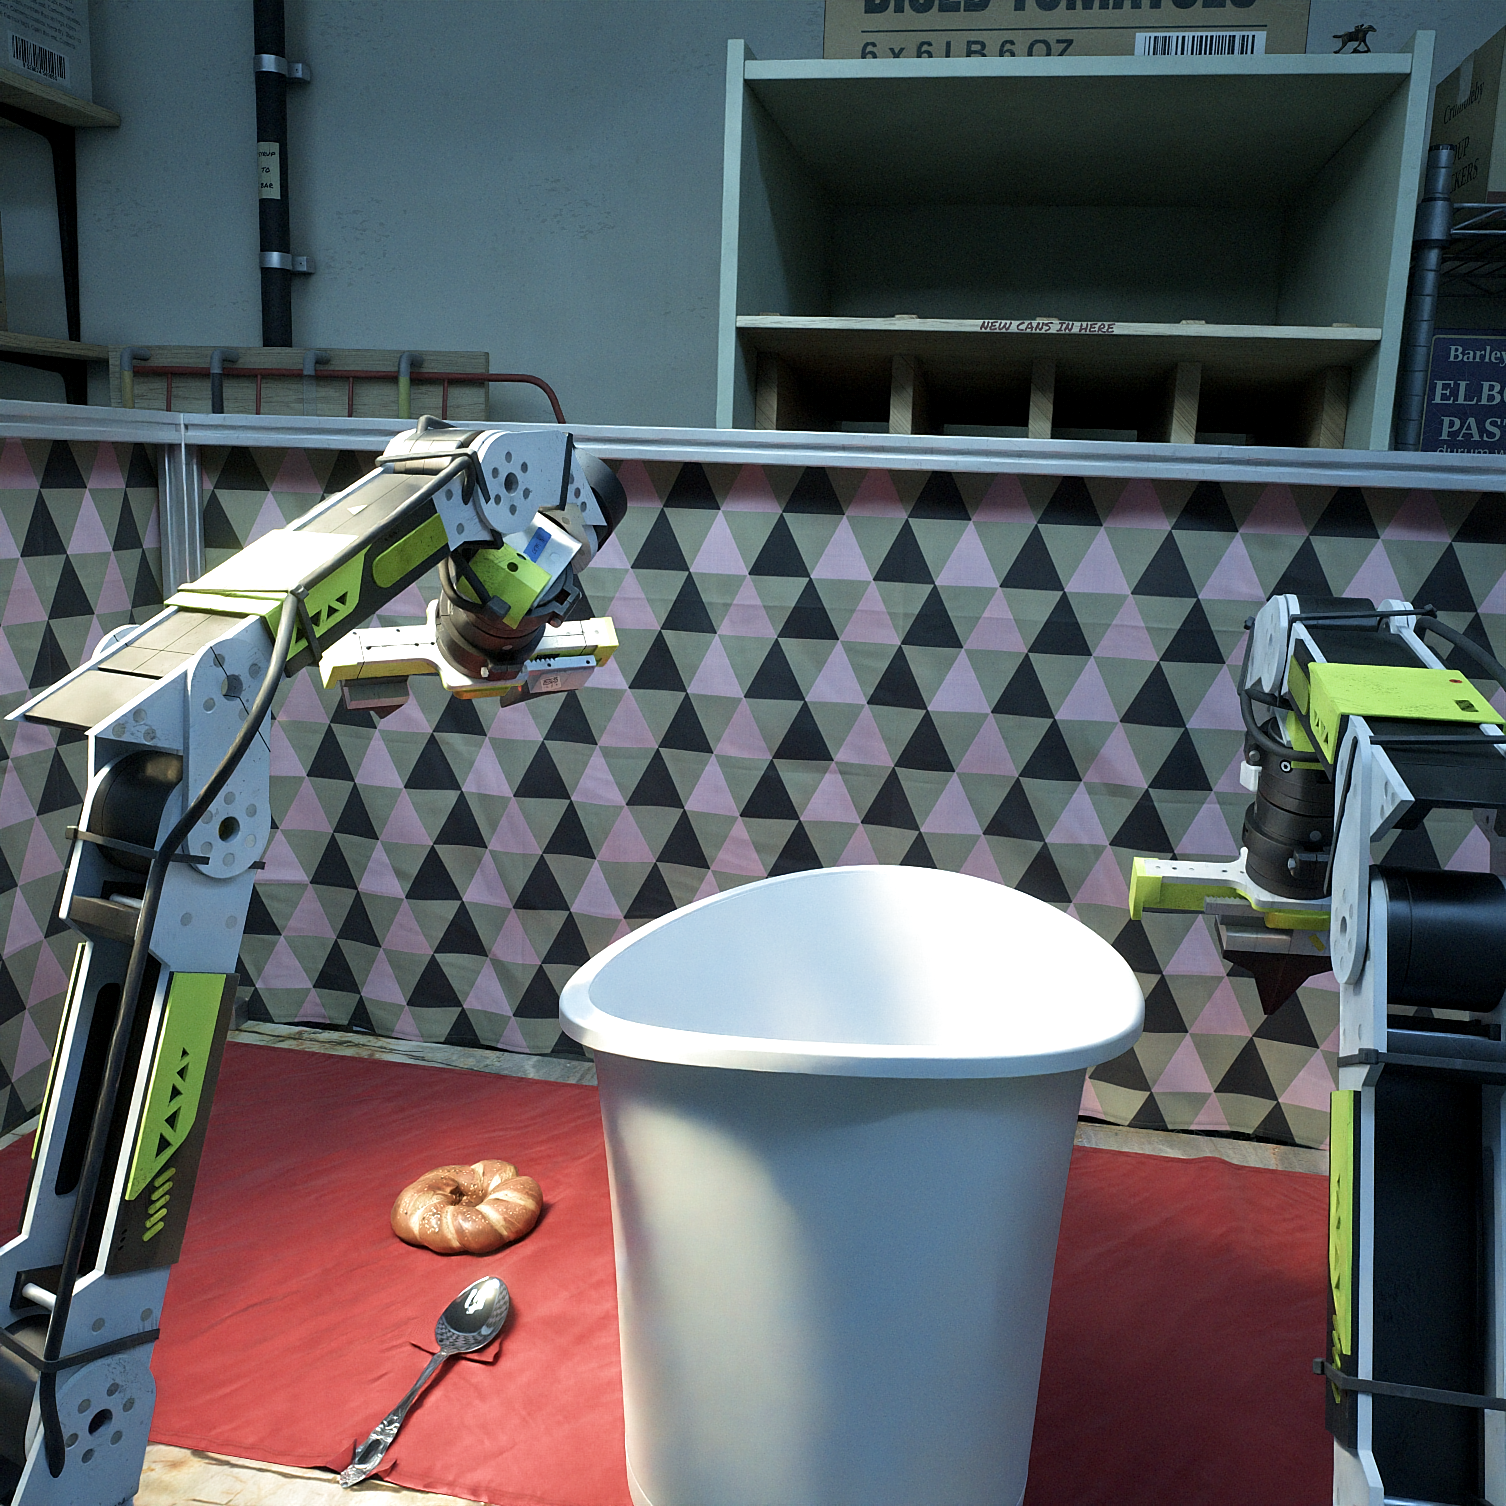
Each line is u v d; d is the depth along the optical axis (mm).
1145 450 1195
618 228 2125
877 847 1354
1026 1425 775
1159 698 1264
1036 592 1273
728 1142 675
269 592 643
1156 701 1265
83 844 636
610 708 1373
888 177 1842
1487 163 1533
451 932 1457
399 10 2124
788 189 1681
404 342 2219
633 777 1387
